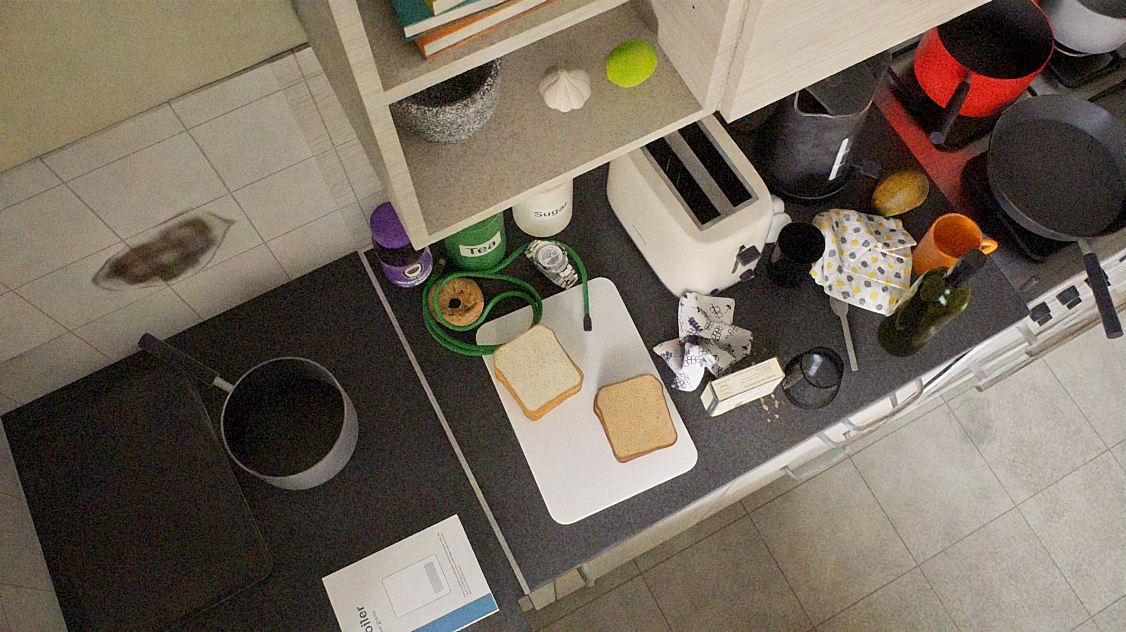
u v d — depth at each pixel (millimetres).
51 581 1303
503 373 1356
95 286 1233
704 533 2229
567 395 1372
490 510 1344
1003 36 1600
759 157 1535
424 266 1432
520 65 1014
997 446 2305
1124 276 1920
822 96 1342
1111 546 2216
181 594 1298
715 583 2186
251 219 1278
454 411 1398
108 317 1311
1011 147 1529
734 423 1391
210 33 966
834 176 1476
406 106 886
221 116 1072
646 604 2169
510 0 732
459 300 1463
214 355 1429
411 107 885
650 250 1433
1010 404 2344
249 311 1456
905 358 1429
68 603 1295
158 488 1353
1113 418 2331
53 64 901
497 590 1304
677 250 1335
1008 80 1452
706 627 2150
